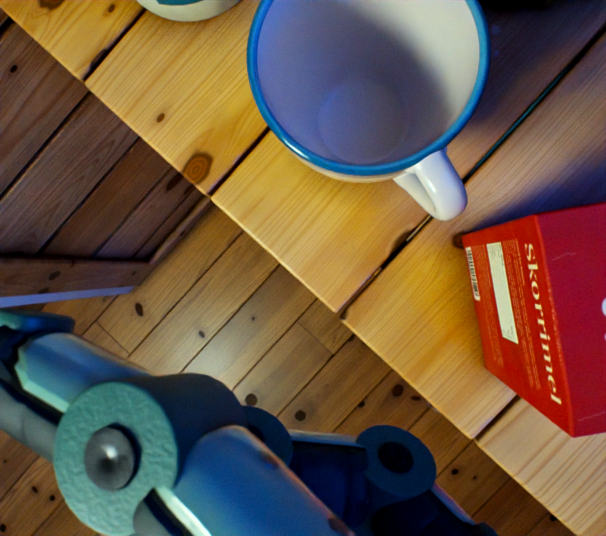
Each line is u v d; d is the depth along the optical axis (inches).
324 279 12.26
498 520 39.49
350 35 10.67
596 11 11.68
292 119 10.43
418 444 3.24
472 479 39.67
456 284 11.99
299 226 12.31
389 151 11.81
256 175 12.40
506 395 11.90
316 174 12.27
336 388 40.59
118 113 12.72
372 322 12.16
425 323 12.05
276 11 8.72
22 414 2.24
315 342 40.73
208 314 41.50
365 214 12.17
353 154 11.91
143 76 12.65
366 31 10.58
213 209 41.44
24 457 42.95
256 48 8.39
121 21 12.69
